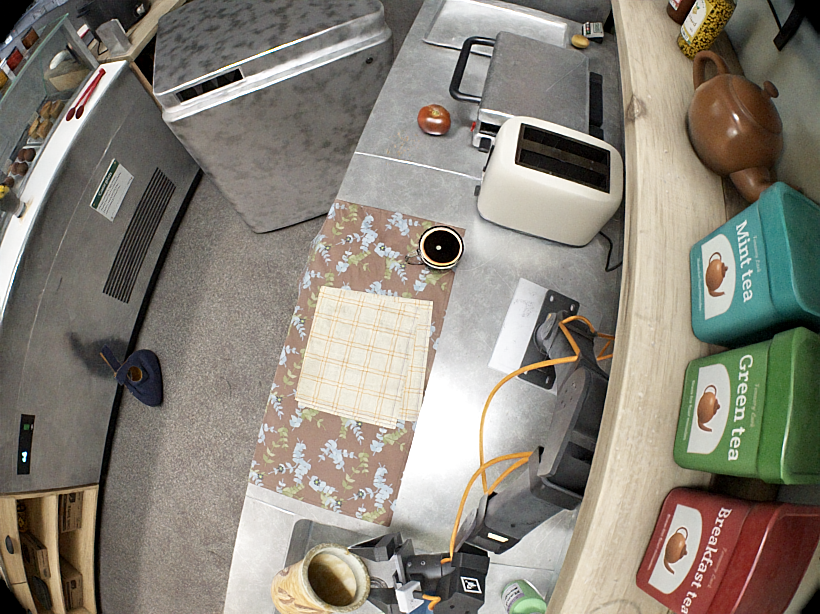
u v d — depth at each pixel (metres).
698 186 0.323
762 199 0.199
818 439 0.145
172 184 1.610
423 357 0.760
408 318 0.776
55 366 1.098
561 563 0.642
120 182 1.257
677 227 0.311
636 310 0.292
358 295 0.784
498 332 0.775
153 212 1.533
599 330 0.777
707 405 0.234
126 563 1.383
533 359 0.741
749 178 0.276
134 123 1.223
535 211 0.723
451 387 0.750
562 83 0.767
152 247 1.597
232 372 1.640
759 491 0.250
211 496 1.503
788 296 0.172
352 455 0.717
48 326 1.040
